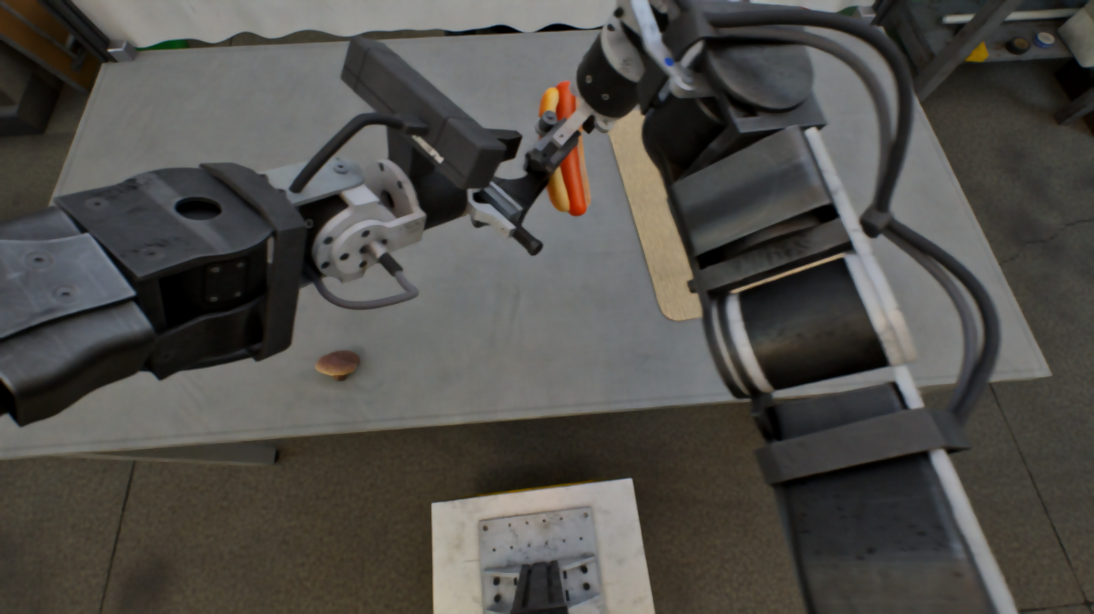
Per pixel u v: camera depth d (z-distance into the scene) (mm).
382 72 282
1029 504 1267
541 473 1284
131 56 880
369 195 276
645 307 709
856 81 886
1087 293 1505
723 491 1272
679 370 673
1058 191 1652
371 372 667
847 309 208
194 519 1233
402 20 909
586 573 772
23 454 621
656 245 745
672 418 1343
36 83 1690
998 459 1310
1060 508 1264
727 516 1248
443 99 283
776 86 232
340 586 1179
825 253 240
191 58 891
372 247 288
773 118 230
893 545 169
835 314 210
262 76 875
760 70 232
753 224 229
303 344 682
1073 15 1480
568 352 681
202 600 1165
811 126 236
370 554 1206
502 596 758
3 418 638
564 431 1327
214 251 203
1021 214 1615
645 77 284
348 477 1275
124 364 197
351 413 645
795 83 236
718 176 240
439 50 905
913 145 830
